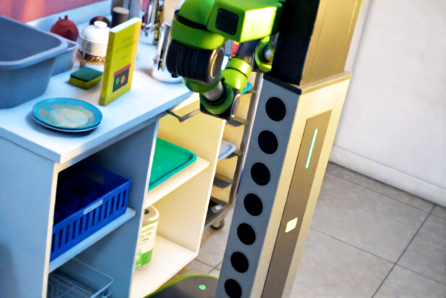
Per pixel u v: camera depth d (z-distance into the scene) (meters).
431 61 3.964
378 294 3.331
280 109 2.011
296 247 2.338
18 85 2.147
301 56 1.953
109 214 2.483
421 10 3.904
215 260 3.339
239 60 2.420
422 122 4.088
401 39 4.001
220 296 2.303
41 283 2.204
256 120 2.067
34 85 2.220
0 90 2.121
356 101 4.225
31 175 2.087
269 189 2.096
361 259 3.555
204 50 1.942
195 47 1.935
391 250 3.670
